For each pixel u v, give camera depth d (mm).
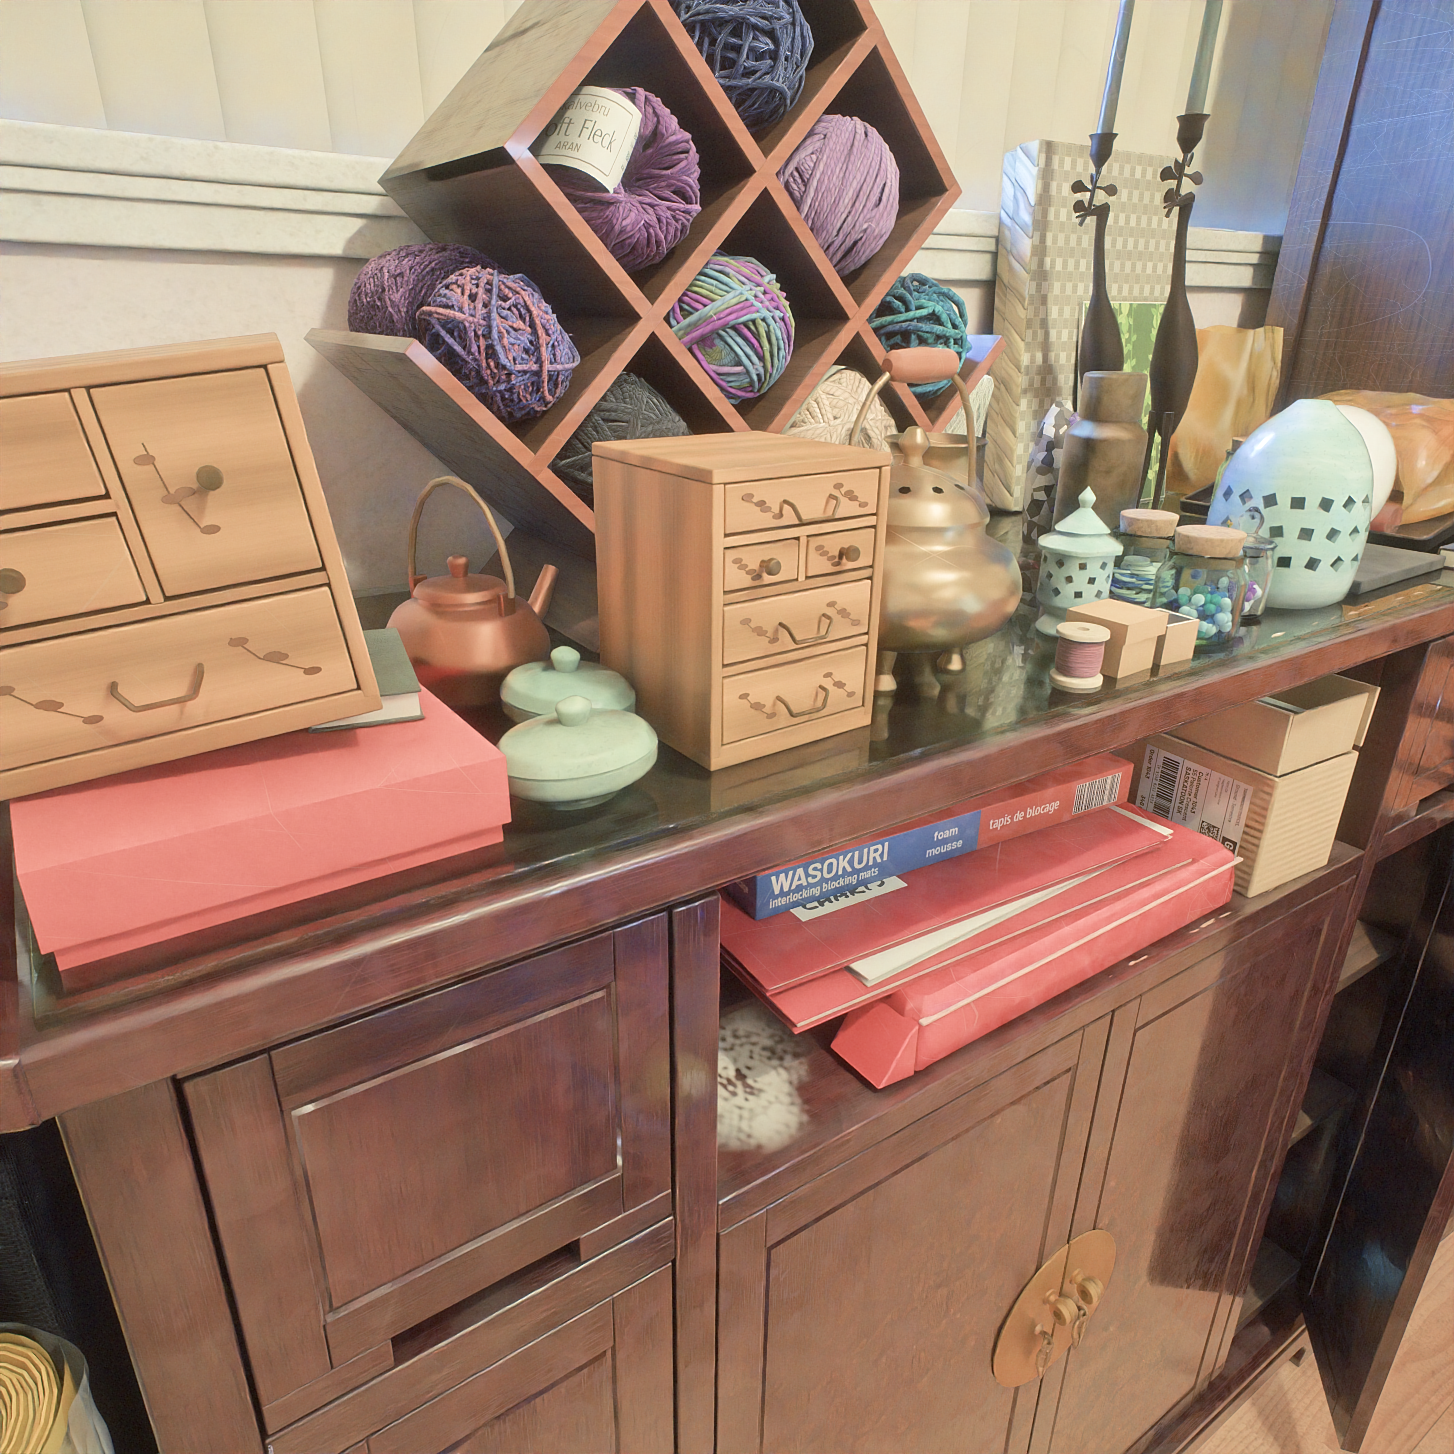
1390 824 911
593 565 660
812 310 647
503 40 621
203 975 321
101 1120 332
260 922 348
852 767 471
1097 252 903
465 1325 463
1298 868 849
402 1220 420
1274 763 776
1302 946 894
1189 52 1272
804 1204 584
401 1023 386
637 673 484
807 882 667
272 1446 419
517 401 536
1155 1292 977
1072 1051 711
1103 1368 964
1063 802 779
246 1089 358
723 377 606
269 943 337
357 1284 418
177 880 321
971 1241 722
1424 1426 1278
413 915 353
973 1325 770
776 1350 621
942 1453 815
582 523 570
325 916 352
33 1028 297
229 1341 389
